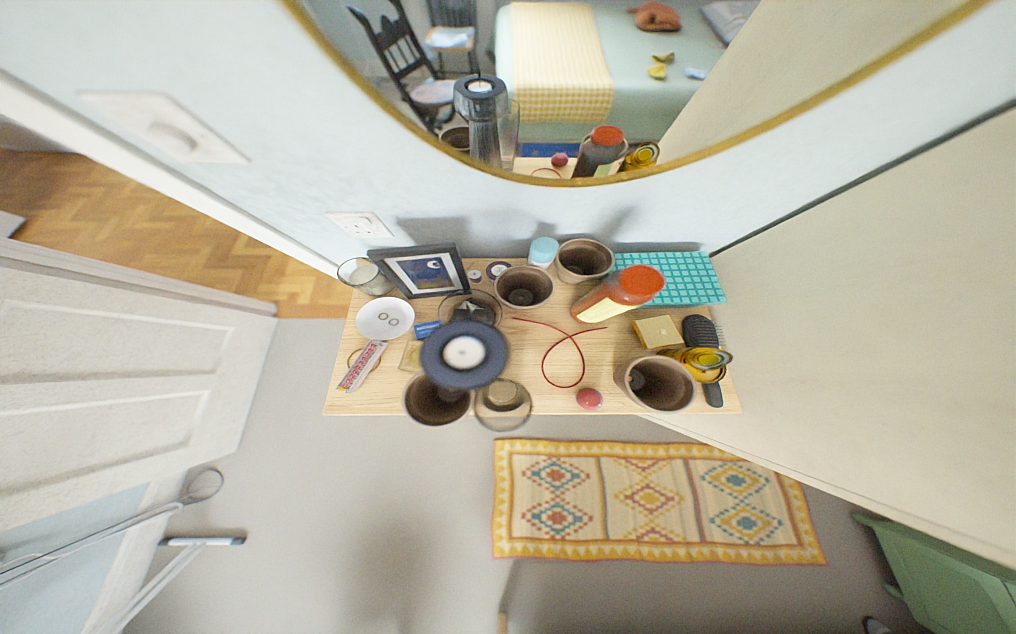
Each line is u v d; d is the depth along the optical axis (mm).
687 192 374
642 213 427
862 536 1112
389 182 351
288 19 183
